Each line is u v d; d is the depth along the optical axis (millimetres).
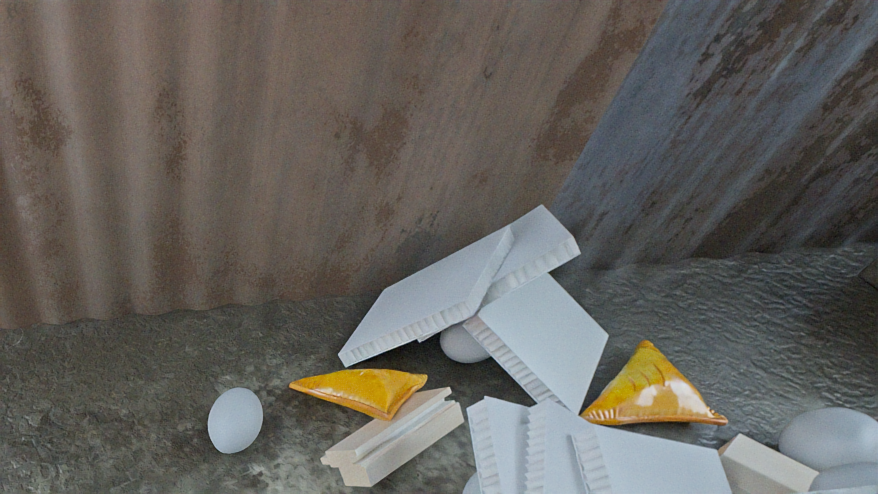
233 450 586
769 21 522
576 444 460
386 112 578
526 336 588
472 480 517
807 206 671
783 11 514
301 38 520
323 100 568
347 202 657
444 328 605
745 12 513
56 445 649
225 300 768
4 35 511
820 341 624
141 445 636
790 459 493
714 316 664
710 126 592
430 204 655
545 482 437
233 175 627
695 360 626
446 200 651
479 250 599
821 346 620
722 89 567
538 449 460
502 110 581
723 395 593
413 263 718
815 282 680
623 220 684
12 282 730
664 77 557
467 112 575
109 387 698
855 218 683
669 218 684
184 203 654
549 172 631
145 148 596
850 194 663
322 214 660
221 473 600
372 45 526
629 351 644
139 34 514
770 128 595
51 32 515
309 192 644
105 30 516
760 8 515
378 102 572
